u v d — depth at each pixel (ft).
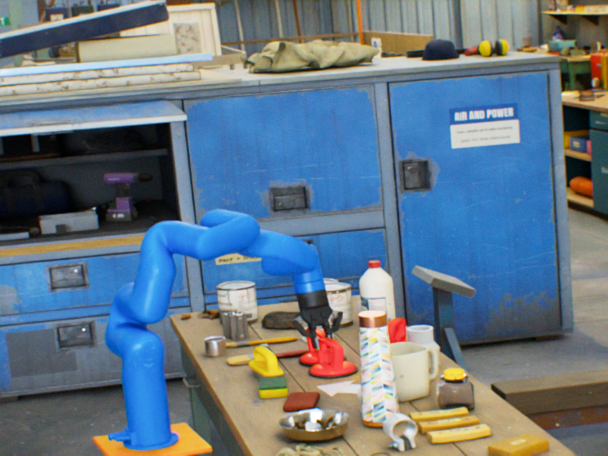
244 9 54.926
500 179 20.884
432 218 20.811
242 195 20.218
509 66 20.651
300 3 55.283
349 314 13.473
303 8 55.252
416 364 10.911
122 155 21.255
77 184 22.564
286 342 13.022
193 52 37.500
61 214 20.613
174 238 10.722
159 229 10.809
